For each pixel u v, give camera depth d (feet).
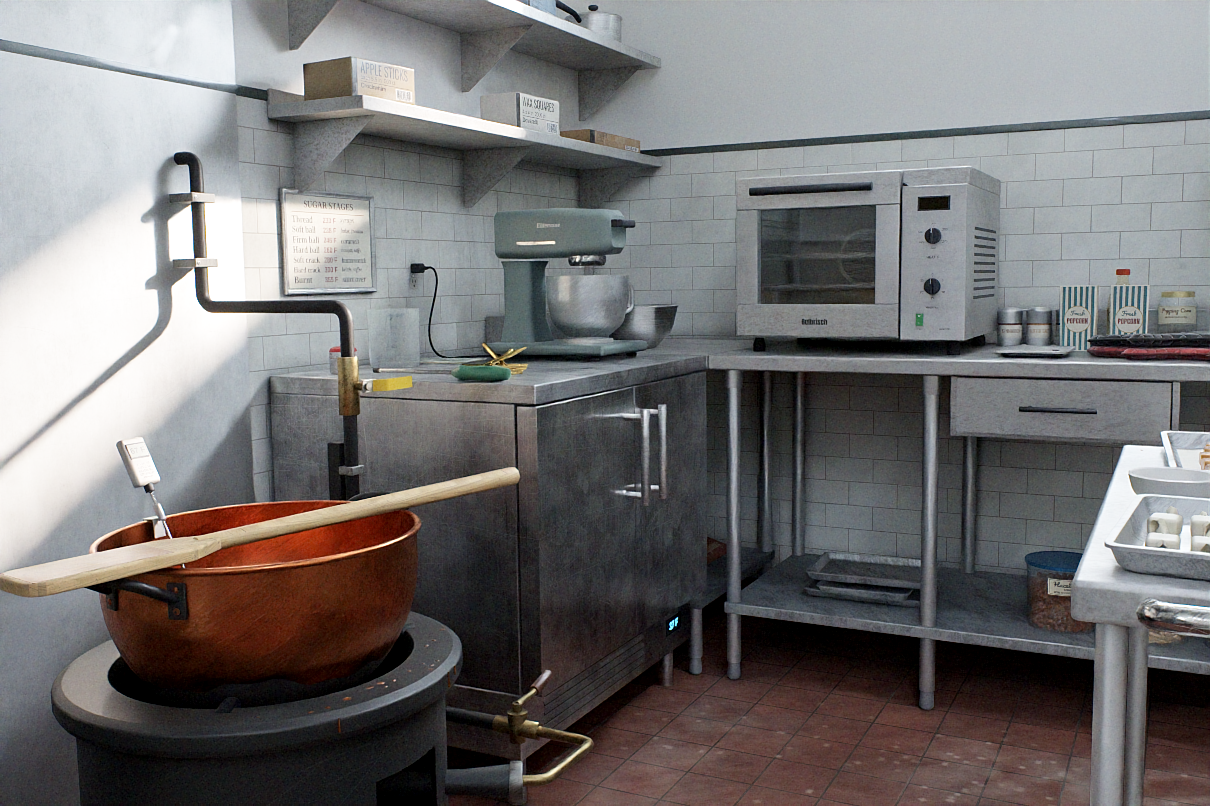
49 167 6.718
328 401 8.133
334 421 8.126
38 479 6.726
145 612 5.182
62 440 6.861
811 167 11.673
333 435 8.143
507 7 9.482
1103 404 8.571
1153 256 10.320
